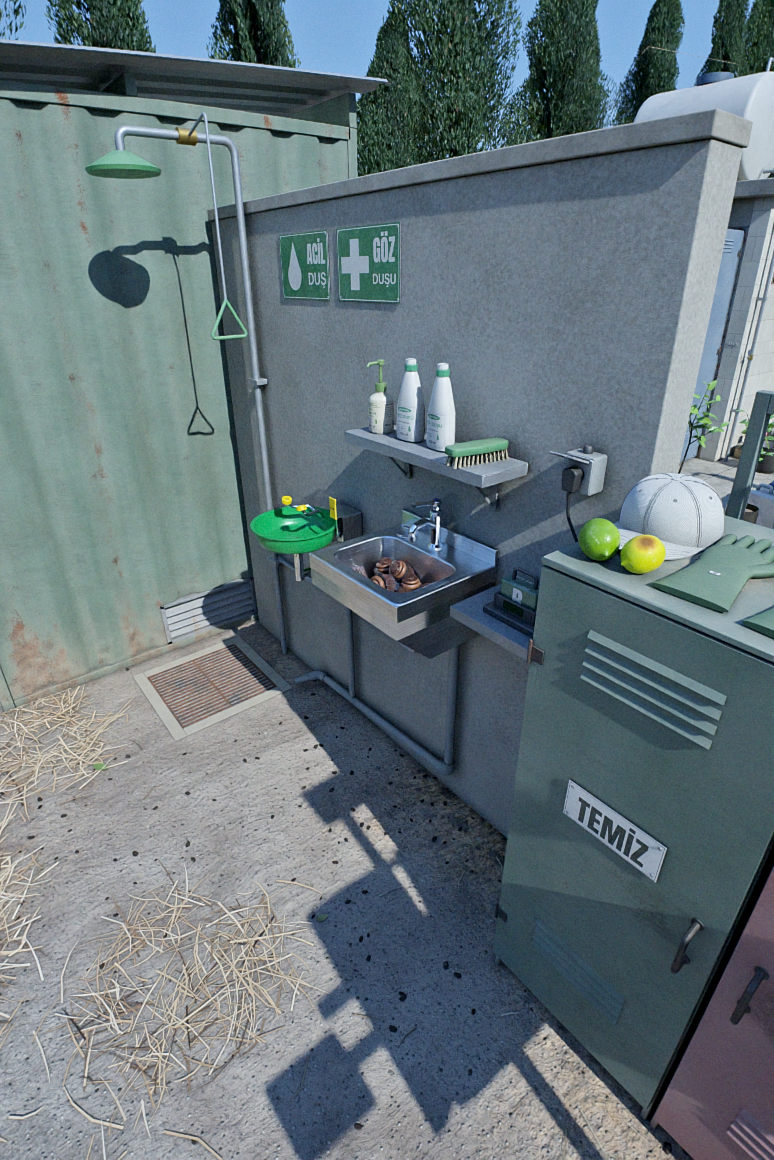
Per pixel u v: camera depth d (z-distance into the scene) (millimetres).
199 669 2813
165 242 2305
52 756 2307
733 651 799
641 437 1187
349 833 1982
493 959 1604
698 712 868
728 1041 995
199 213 2346
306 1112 1298
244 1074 1364
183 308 2444
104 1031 1444
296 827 2005
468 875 1835
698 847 935
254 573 3039
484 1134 1261
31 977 1558
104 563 2602
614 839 1071
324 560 1649
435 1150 1236
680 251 1026
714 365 5500
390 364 1731
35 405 2240
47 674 2631
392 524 1956
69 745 2361
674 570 972
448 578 1549
